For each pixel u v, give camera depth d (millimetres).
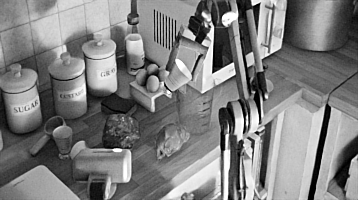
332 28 1784
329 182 1852
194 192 1421
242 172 957
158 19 1601
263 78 931
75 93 1409
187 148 1343
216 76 1571
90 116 1460
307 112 1585
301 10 1773
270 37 1653
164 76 1487
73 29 1578
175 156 1314
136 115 1469
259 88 929
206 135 1393
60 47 1566
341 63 1758
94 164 727
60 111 1435
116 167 728
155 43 1659
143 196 1187
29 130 1386
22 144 1345
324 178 1775
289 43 1871
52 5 1488
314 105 1605
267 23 1688
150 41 1679
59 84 1385
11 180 1226
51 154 1312
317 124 1625
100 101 1528
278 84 1630
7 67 1452
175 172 1261
